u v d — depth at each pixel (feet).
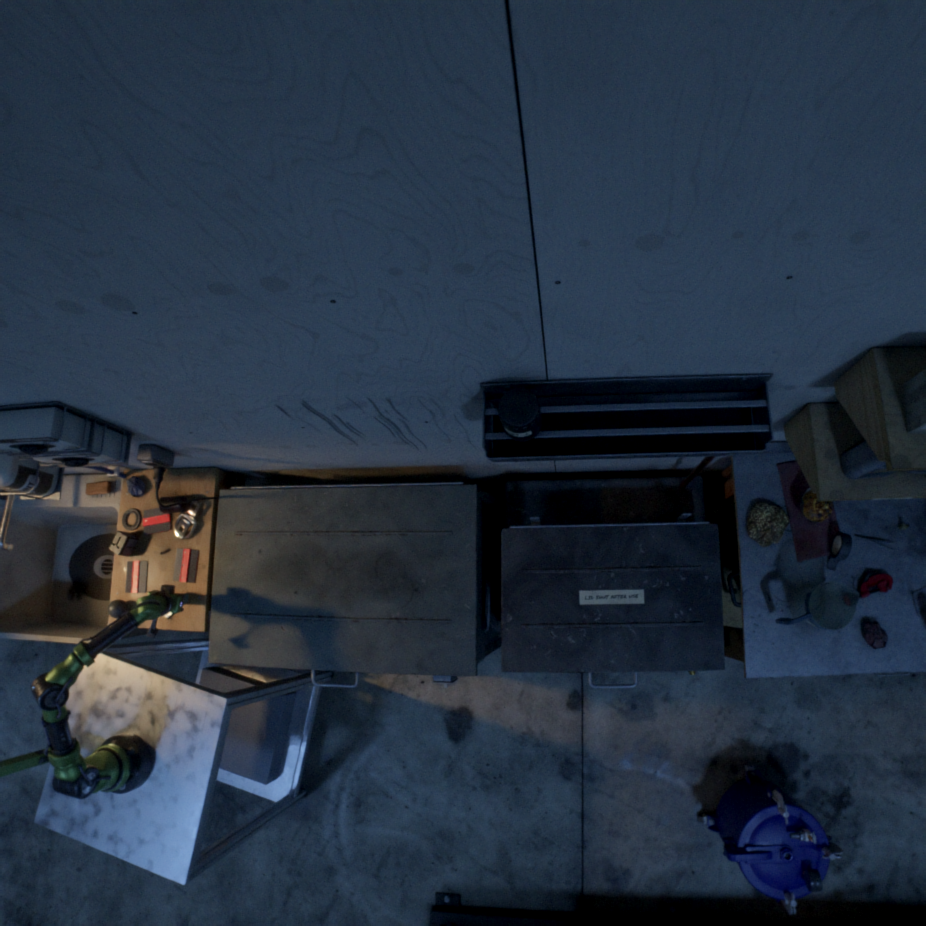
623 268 2.465
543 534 5.523
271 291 2.658
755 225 2.122
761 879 6.009
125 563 6.086
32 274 2.416
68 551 7.524
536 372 3.634
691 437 3.945
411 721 8.160
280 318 2.924
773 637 5.048
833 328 2.924
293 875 7.890
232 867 8.024
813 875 5.736
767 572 5.177
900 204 1.939
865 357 3.199
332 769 8.155
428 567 5.606
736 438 3.900
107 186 1.893
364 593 5.637
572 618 5.323
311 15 1.319
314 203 2.049
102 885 8.215
